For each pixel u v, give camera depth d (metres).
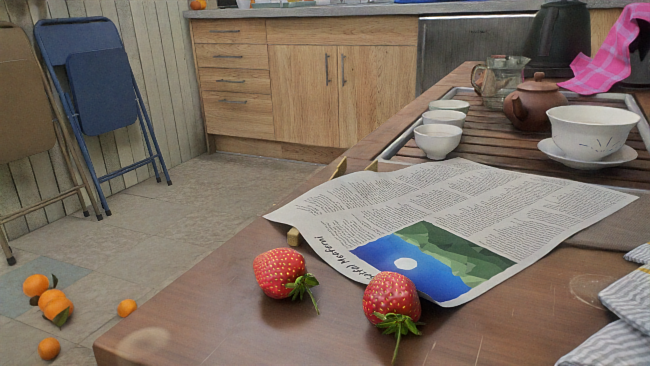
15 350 1.401
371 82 2.402
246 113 2.826
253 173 2.720
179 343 0.285
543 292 0.319
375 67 2.364
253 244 0.395
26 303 1.617
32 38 2.016
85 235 2.070
